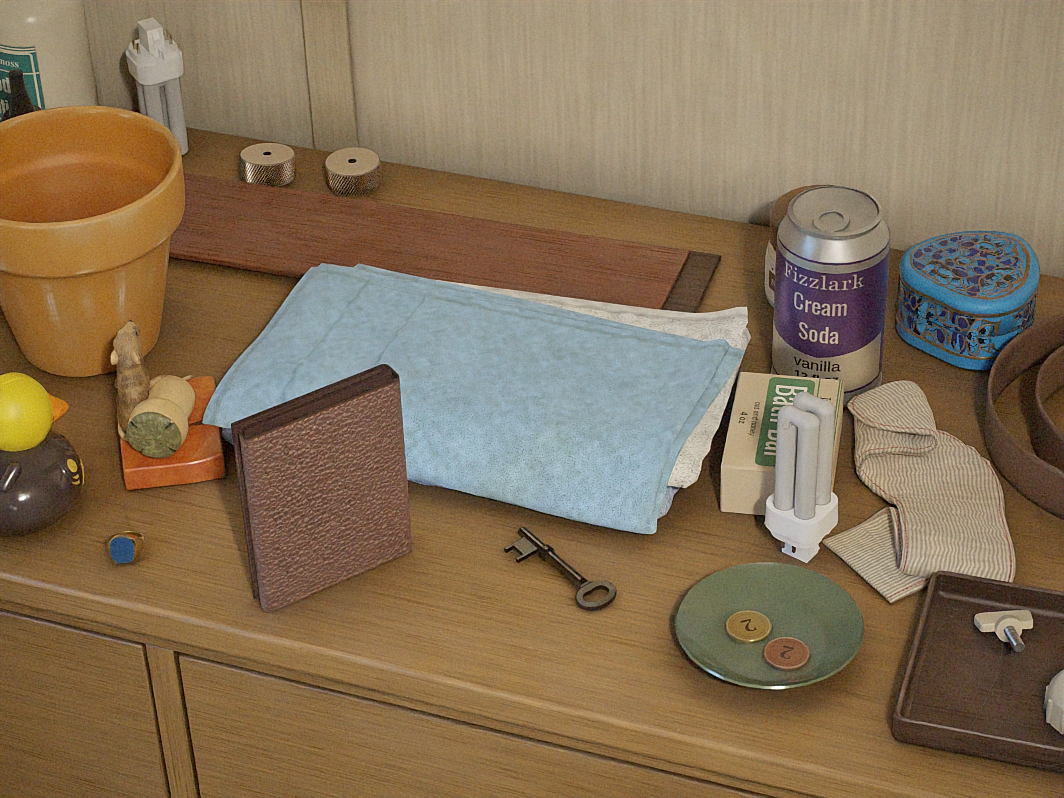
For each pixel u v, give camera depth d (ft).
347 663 4.295
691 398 4.609
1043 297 5.109
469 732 4.346
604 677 4.225
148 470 4.655
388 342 4.812
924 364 4.932
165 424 4.603
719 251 5.286
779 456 4.319
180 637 4.416
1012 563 4.365
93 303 4.825
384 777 4.501
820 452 4.323
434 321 4.866
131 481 4.665
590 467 4.535
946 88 5.053
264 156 5.537
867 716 4.129
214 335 5.088
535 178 5.560
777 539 4.507
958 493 4.578
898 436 4.679
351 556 4.426
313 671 4.340
